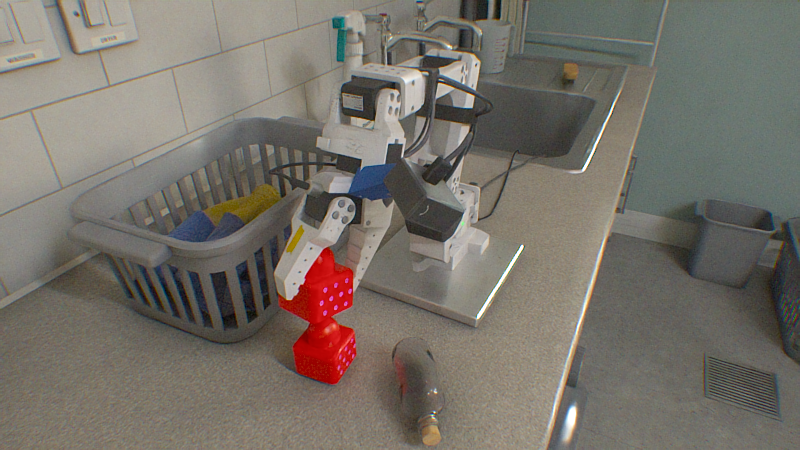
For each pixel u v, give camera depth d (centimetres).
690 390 160.5
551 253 68.1
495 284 60.2
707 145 205.4
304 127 70.0
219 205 70.2
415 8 120.3
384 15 106.4
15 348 54.0
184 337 55.1
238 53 84.0
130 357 52.8
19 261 60.7
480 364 51.6
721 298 198.0
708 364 169.0
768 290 201.9
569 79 131.8
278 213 51.1
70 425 45.9
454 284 60.3
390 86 39.9
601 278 209.0
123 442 44.4
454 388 49.0
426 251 59.1
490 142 141.2
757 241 190.2
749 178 204.2
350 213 39.2
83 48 60.7
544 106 130.4
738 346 176.4
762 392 159.5
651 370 167.5
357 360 52.1
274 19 89.8
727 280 202.8
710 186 212.1
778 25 178.0
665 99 204.4
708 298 198.0
